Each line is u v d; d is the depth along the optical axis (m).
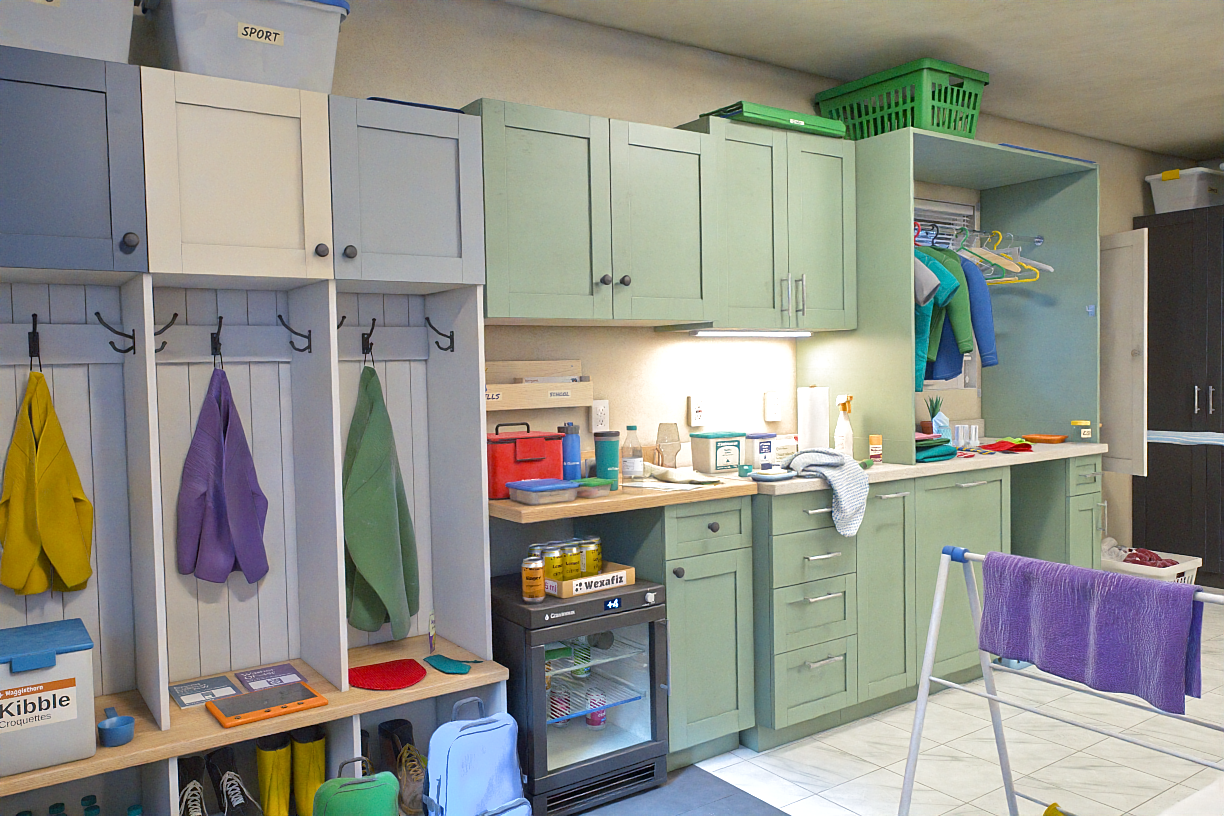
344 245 2.409
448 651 2.789
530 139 2.743
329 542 2.488
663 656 2.850
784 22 3.328
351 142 2.414
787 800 2.784
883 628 3.364
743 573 3.053
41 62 2.025
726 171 3.243
